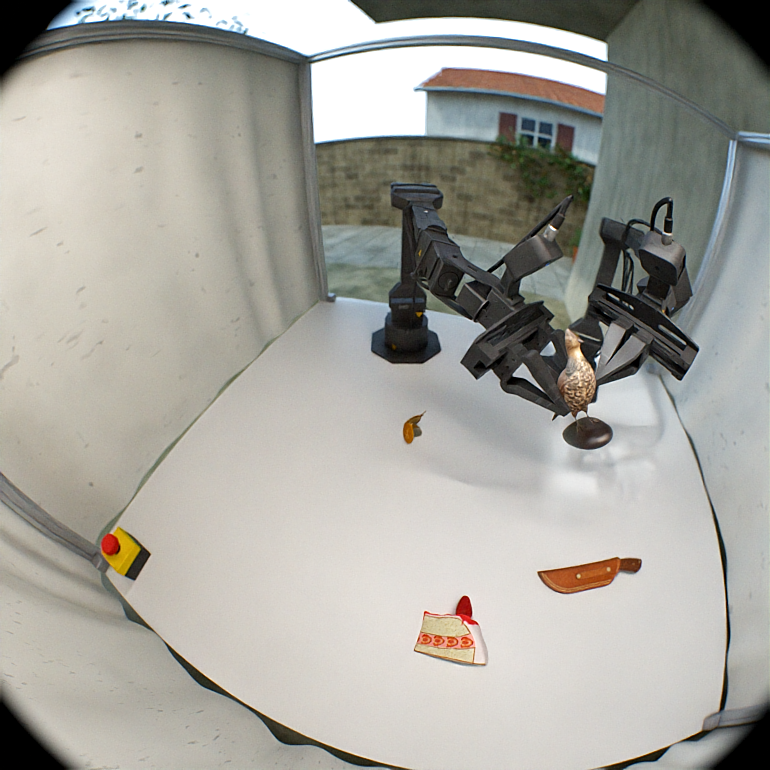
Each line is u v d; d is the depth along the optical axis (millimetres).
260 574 373
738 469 320
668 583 293
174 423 554
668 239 157
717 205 500
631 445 545
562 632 289
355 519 456
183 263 487
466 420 621
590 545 390
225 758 89
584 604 315
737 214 294
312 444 572
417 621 331
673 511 399
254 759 112
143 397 463
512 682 245
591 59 267
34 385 220
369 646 303
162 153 324
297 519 451
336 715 220
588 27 725
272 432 593
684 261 164
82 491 322
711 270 452
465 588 365
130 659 153
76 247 245
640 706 141
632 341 229
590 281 2113
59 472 274
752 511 242
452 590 365
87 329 314
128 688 104
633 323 241
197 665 239
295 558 400
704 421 493
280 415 630
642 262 204
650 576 316
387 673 272
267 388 697
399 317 763
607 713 158
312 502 477
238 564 380
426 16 1252
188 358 563
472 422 616
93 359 338
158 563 352
